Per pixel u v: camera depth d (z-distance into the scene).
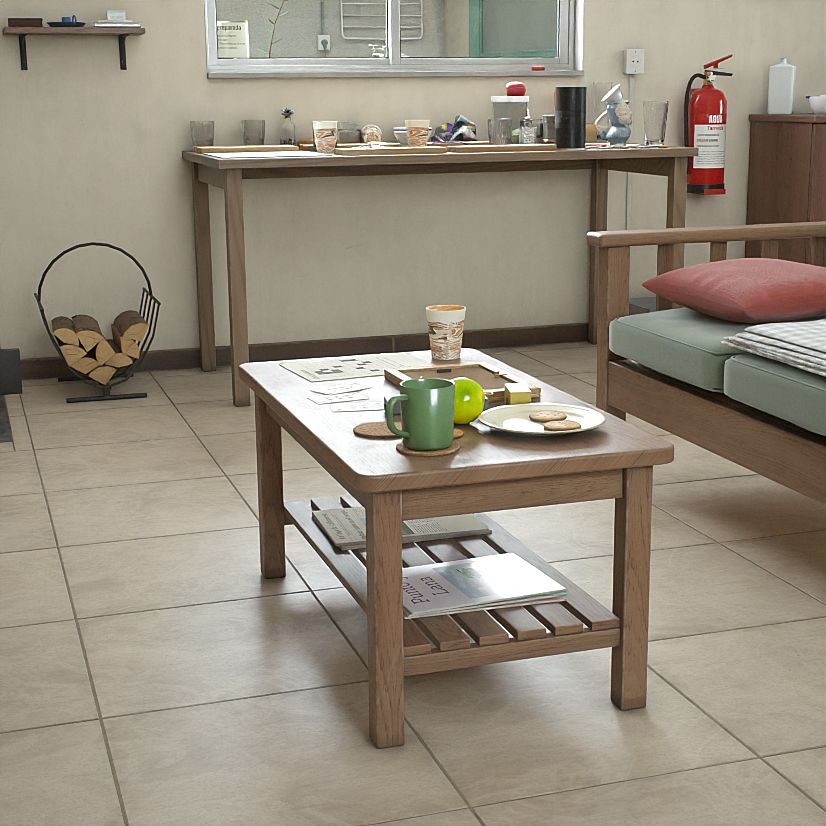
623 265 3.418
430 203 5.141
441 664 2.099
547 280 5.350
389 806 1.919
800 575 2.811
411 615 2.186
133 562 2.930
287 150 4.644
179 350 4.960
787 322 3.204
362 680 2.330
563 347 5.324
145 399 4.492
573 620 2.176
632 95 5.290
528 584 2.301
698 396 3.049
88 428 4.109
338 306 5.115
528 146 4.512
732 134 5.462
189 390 4.621
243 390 4.364
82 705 2.246
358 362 2.766
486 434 2.185
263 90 4.868
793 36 5.455
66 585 2.801
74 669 2.388
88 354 4.557
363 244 5.095
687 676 2.334
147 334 4.580
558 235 5.325
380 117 5.016
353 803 1.928
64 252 4.527
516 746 2.091
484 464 2.009
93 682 2.335
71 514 3.268
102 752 2.086
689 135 5.293
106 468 3.668
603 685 2.301
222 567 2.892
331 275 5.082
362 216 5.071
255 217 4.952
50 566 2.911
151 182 4.816
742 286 3.072
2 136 4.635
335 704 2.240
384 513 2.007
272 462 2.769
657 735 2.122
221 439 3.963
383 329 5.187
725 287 3.097
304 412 2.348
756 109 5.472
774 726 2.148
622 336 3.316
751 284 3.074
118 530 3.145
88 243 4.546
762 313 3.031
